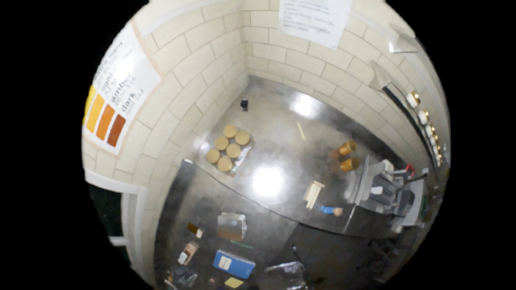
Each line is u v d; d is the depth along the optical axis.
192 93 0.393
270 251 0.419
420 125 0.140
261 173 0.567
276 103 0.715
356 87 0.413
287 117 0.679
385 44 0.134
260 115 0.683
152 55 0.140
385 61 0.197
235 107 0.705
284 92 0.706
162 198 0.399
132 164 0.209
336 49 0.314
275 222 0.481
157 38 0.112
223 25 0.287
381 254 0.451
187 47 0.239
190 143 0.519
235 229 0.398
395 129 0.400
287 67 0.538
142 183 0.264
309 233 1.119
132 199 0.216
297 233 1.128
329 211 0.445
